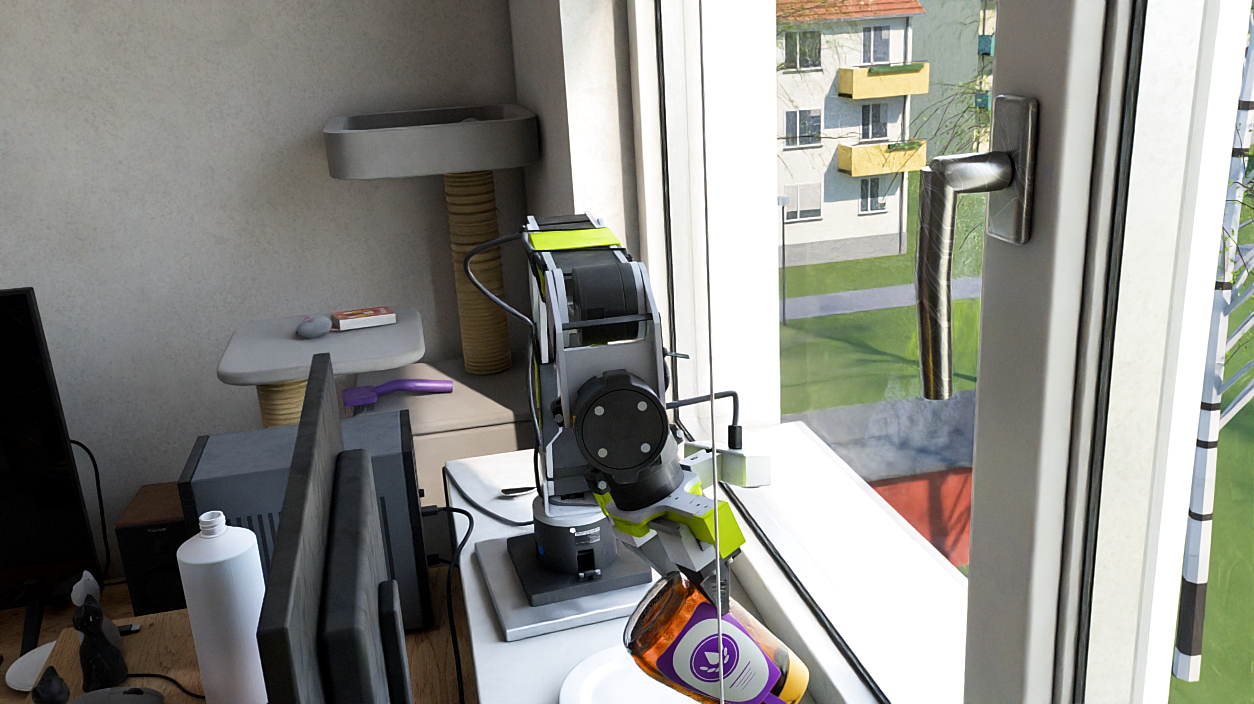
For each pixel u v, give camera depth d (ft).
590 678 3.398
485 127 5.486
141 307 6.498
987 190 1.724
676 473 2.540
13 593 6.124
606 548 3.972
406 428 4.502
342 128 5.598
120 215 6.321
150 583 5.936
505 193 6.773
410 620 4.487
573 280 2.497
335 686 2.421
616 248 2.727
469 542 4.427
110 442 6.695
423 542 4.398
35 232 6.251
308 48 6.276
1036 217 1.717
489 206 6.260
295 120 6.375
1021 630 1.918
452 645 4.423
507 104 6.453
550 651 3.646
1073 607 1.892
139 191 6.305
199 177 6.353
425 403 6.113
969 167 1.695
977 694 2.112
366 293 6.767
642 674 3.419
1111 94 1.616
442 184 6.671
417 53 6.414
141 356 6.582
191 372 6.675
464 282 6.363
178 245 6.439
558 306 2.388
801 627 3.418
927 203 1.713
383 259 6.727
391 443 4.354
